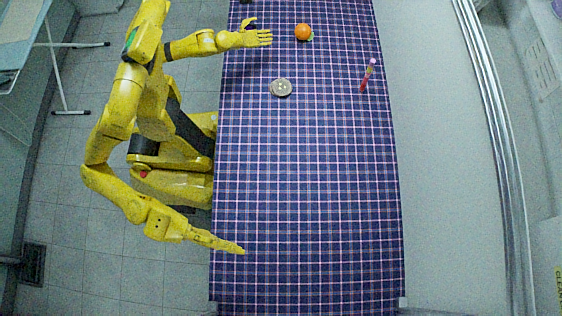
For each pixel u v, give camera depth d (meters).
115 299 1.974
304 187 1.448
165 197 1.934
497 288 0.660
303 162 1.486
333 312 1.266
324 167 1.479
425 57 1.152
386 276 1.314
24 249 2.036
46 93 2.414
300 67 1.654
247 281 1.311
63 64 2.620
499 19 1.656
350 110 1.574
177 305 1.980
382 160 1.490
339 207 1.418
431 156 1.124
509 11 1.598
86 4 2.658
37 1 1.756
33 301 1.924
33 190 2.220
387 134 1.534
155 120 1.315
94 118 2.432
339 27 1.746
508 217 0.606
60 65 2.583
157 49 1.138
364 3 1.814
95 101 2.484
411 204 1.300
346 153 1.501
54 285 1.978
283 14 1.774
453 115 0.958
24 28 1.677
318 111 1.571
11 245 1.951
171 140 1.596
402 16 1.358
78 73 2.581
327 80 1.629
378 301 1.278
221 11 2.782
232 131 1.535
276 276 1.319
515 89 1.486
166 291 2.010
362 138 1.526
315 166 1.480
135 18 1.170
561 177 1.230
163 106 1.330
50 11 2.325
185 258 2.090
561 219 0.678
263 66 1.655
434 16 1.045
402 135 1.423
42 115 2.378
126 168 2.295
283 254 1.350
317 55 1.680
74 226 2.138
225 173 1.467
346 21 1.762
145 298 1.988
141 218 0.962
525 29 1.471
